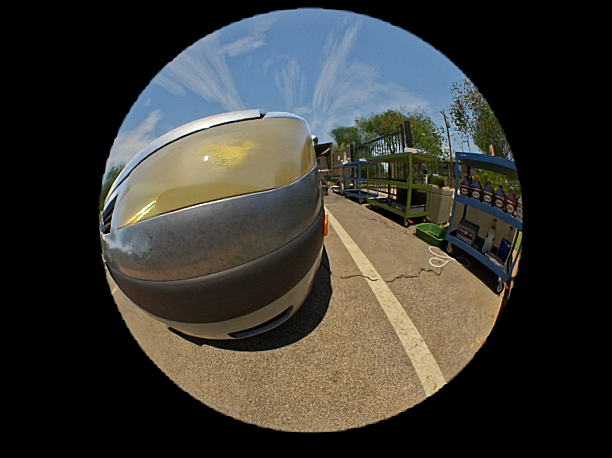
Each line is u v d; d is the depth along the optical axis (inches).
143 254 2.56
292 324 18.02
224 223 5.07
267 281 6.44
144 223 2.74
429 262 26.91
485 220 17.51
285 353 12.55
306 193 9.29
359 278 27.87
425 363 5.01
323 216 13.71
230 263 5.34
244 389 4.88
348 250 39.98
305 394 5.77
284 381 7.76
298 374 9.11
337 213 78.48
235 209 5.41
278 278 7.00
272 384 6.97
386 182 60.32
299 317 19.48
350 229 55.11
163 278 3.26
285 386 6.93
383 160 64.62
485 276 10.22
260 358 11.08
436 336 8.37
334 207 92.76
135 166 2.66
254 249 6.13
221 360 8.58
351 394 5.02
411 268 27.04
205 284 4.36
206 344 10.30
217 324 5.25
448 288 16.22
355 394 4.87
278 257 6.92
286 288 7.73
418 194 58.57
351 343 13.58
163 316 2.88
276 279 6.90
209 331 5.19
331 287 26.33
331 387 6.74
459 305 10.54
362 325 16.43
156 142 3.68
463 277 16.06
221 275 4.92
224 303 4.92
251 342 13.64
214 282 4.63
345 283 27.00
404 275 25.48
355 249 40.09
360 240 45.27
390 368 7.37
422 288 19.90
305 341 14.78
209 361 7.34
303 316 19.68
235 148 5.72
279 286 7.16
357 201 108.94
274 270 6.69
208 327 4.99
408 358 7.63
